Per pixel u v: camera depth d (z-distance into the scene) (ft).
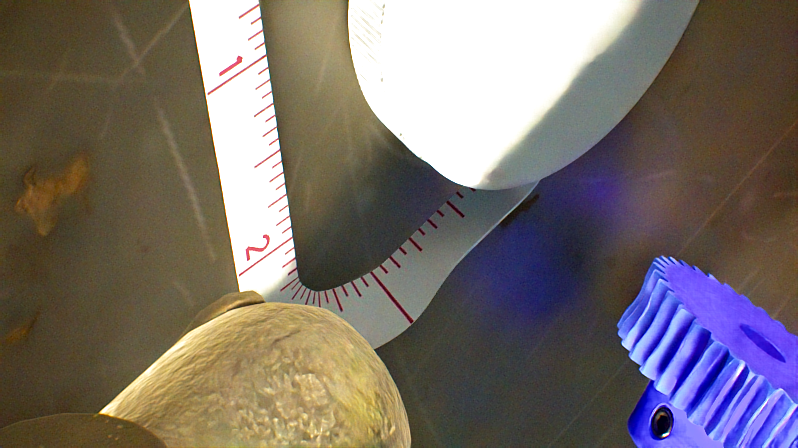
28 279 0.693
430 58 0.709
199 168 0.723
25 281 0.692
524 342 0.930
